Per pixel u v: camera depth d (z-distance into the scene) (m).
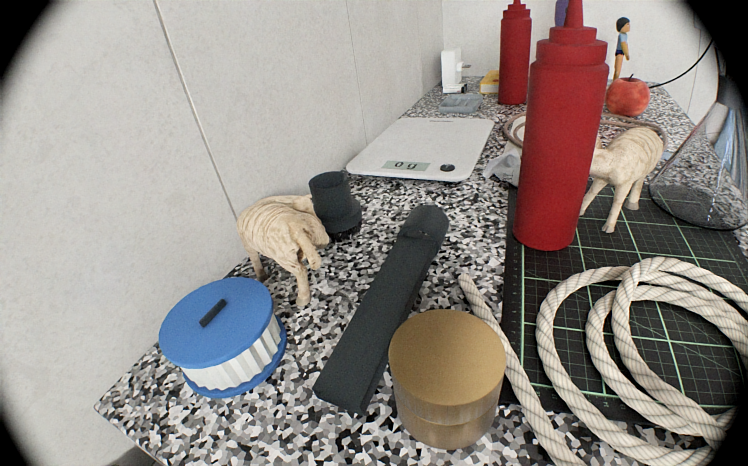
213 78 0.296
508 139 0.524
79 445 0.231
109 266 0.242
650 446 0.160
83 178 0.216
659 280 0.250
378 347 0.232
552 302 0.246
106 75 0.215
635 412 0.184
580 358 0.219
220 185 0.325
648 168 0.285
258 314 0.239
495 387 0.161
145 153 0.254
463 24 0.826
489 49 0.837
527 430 0.191
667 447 0.166
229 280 0.273
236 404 0.230
